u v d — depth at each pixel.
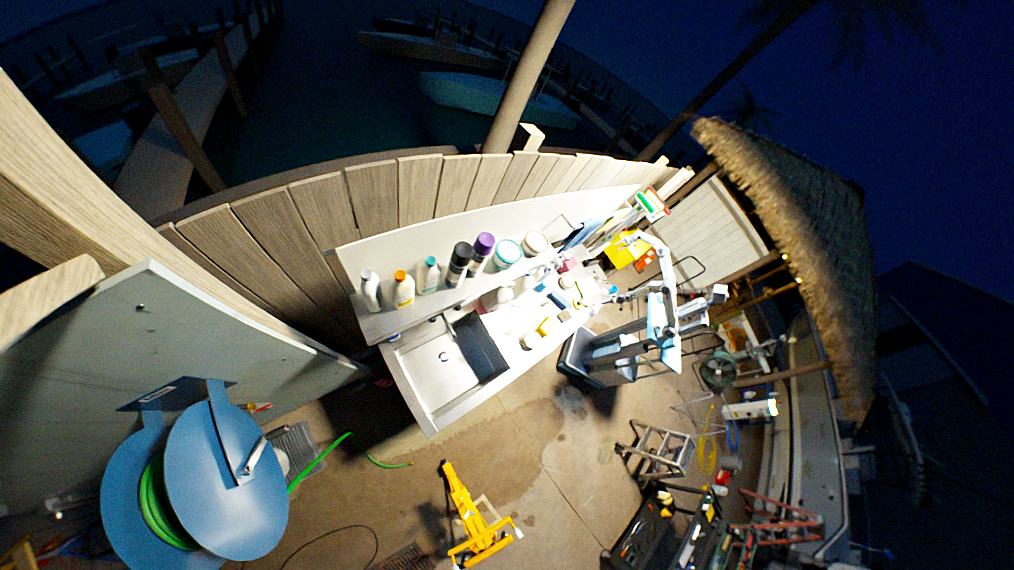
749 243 3.036
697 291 3.706
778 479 2.361
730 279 3.516
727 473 2.407
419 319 0.665
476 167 0.714
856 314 1.498
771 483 2.411
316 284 0.712
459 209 0.880
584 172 1.181
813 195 1.952
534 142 0.828
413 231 0.570
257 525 0.228
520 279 1.343
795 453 2.334
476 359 1.537
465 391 1.406
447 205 0.813
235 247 0.371
